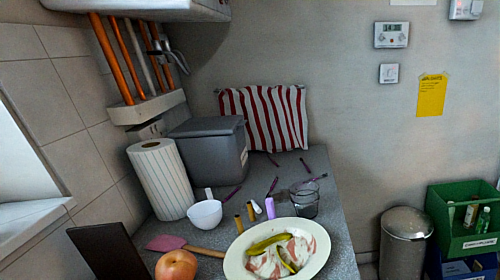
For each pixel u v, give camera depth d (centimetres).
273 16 102.4
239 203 83.1
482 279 152.7
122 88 65.6
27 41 48.0
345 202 150.5
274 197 85.7
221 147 85.6
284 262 56.8
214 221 69.7
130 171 71.8
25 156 48.0
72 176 54.3
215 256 61.4
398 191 153.4
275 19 103.0
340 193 147.0
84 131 58.3
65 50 55.6
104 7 53.6
